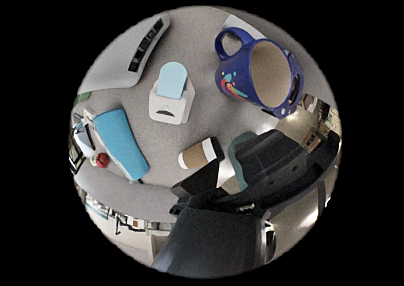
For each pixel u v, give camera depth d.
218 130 0.189
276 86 0.069
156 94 0.085
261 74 0.084
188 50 0.077
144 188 0.274
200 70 0.105
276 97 0.071
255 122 0.192
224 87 0.101
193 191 0.070
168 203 0.277
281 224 1.340
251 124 0.194
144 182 0.293
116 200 0.149
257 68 0.081
